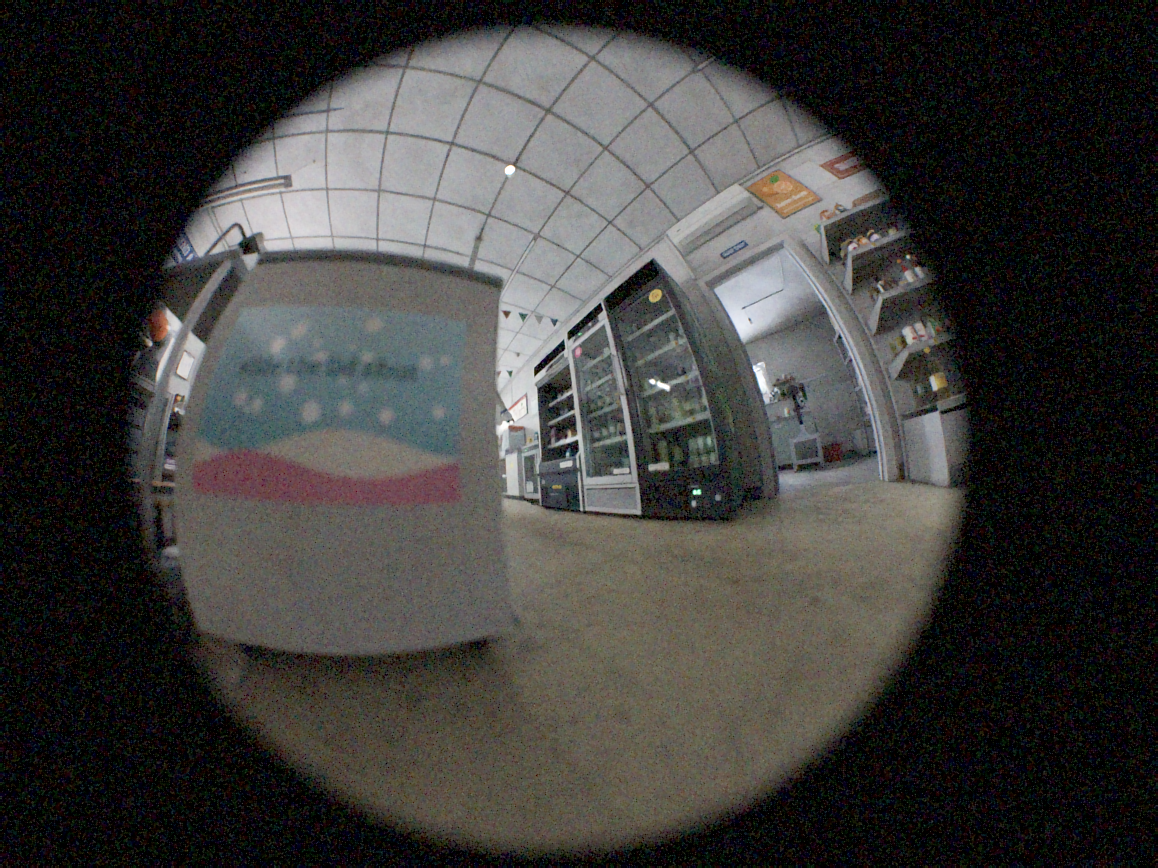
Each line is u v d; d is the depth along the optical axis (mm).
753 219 721
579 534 1181
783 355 2279
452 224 1413
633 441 1424
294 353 173
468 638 243
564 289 2615
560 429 2852
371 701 102
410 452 269
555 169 954
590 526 1352
